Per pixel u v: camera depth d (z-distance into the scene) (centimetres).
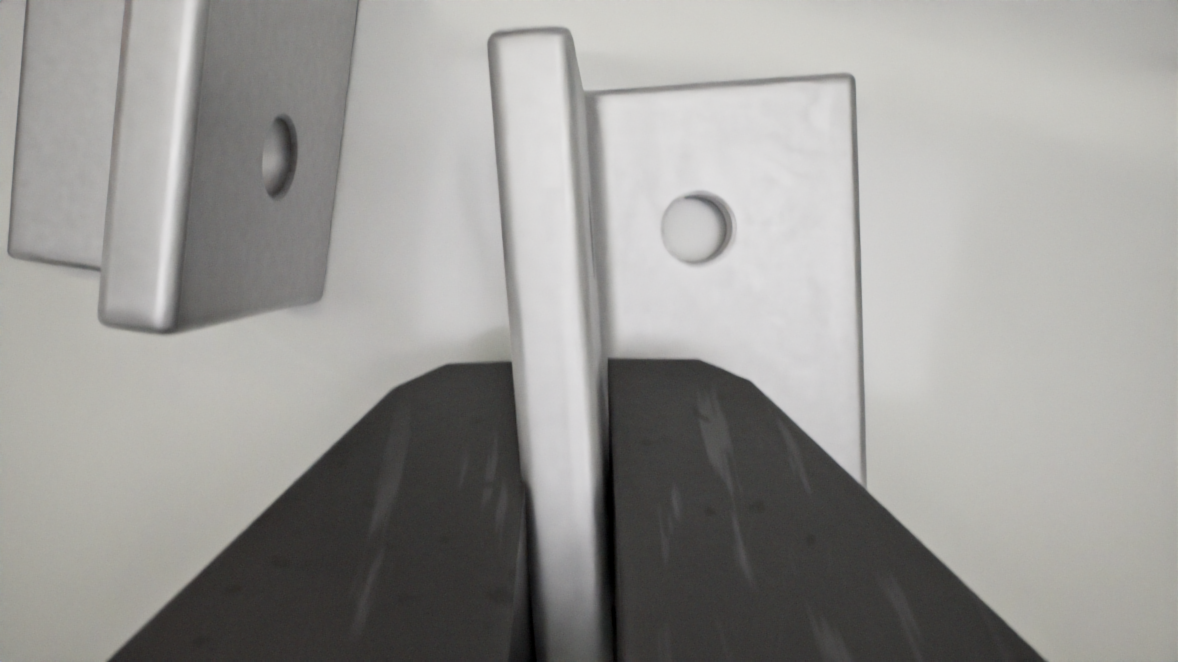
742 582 6.2
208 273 7.7
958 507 11.3
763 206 10.1
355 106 10.9
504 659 5.6
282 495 7.3
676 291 10.3
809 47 10.6
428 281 11.1
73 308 11.3
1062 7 10.4
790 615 5.9
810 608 6.0
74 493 11.7
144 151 7.0
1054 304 10.9
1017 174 10.7
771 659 5.6
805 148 10.0
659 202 10.1
